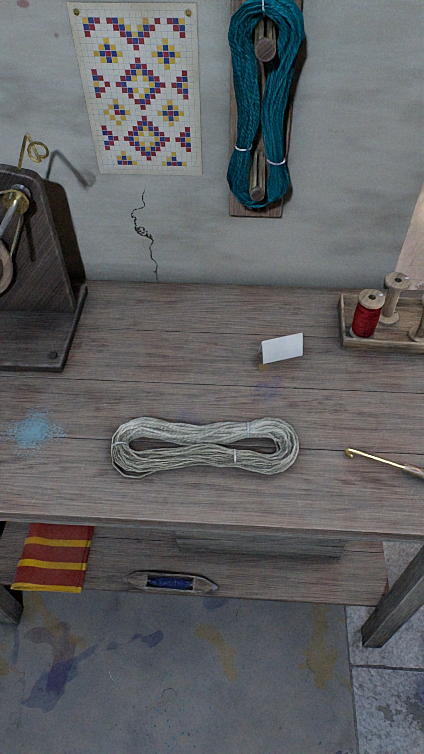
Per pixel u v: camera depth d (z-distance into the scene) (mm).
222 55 821
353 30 784
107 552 1399
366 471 870
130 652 1429
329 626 1465
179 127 910
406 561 1576
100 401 965
